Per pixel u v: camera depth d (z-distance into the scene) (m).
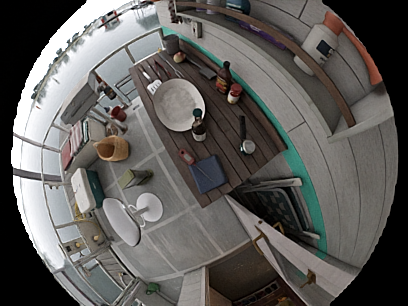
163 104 0.603
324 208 0.374
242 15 0.124
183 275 1.156
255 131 0.581
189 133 0.578
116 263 1.136
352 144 0.165
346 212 0.216
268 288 0.947
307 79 0.163
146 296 0.806
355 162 0.166
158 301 0.848
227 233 1.289
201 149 0.565
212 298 0.853
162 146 1.474
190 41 0.619
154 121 0.591
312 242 0.531
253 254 1.219
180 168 0.550
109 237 1.227
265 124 0.554
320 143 0.309
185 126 0.562
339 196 0.264
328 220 0.347
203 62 0.669
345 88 0.117
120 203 0.750
